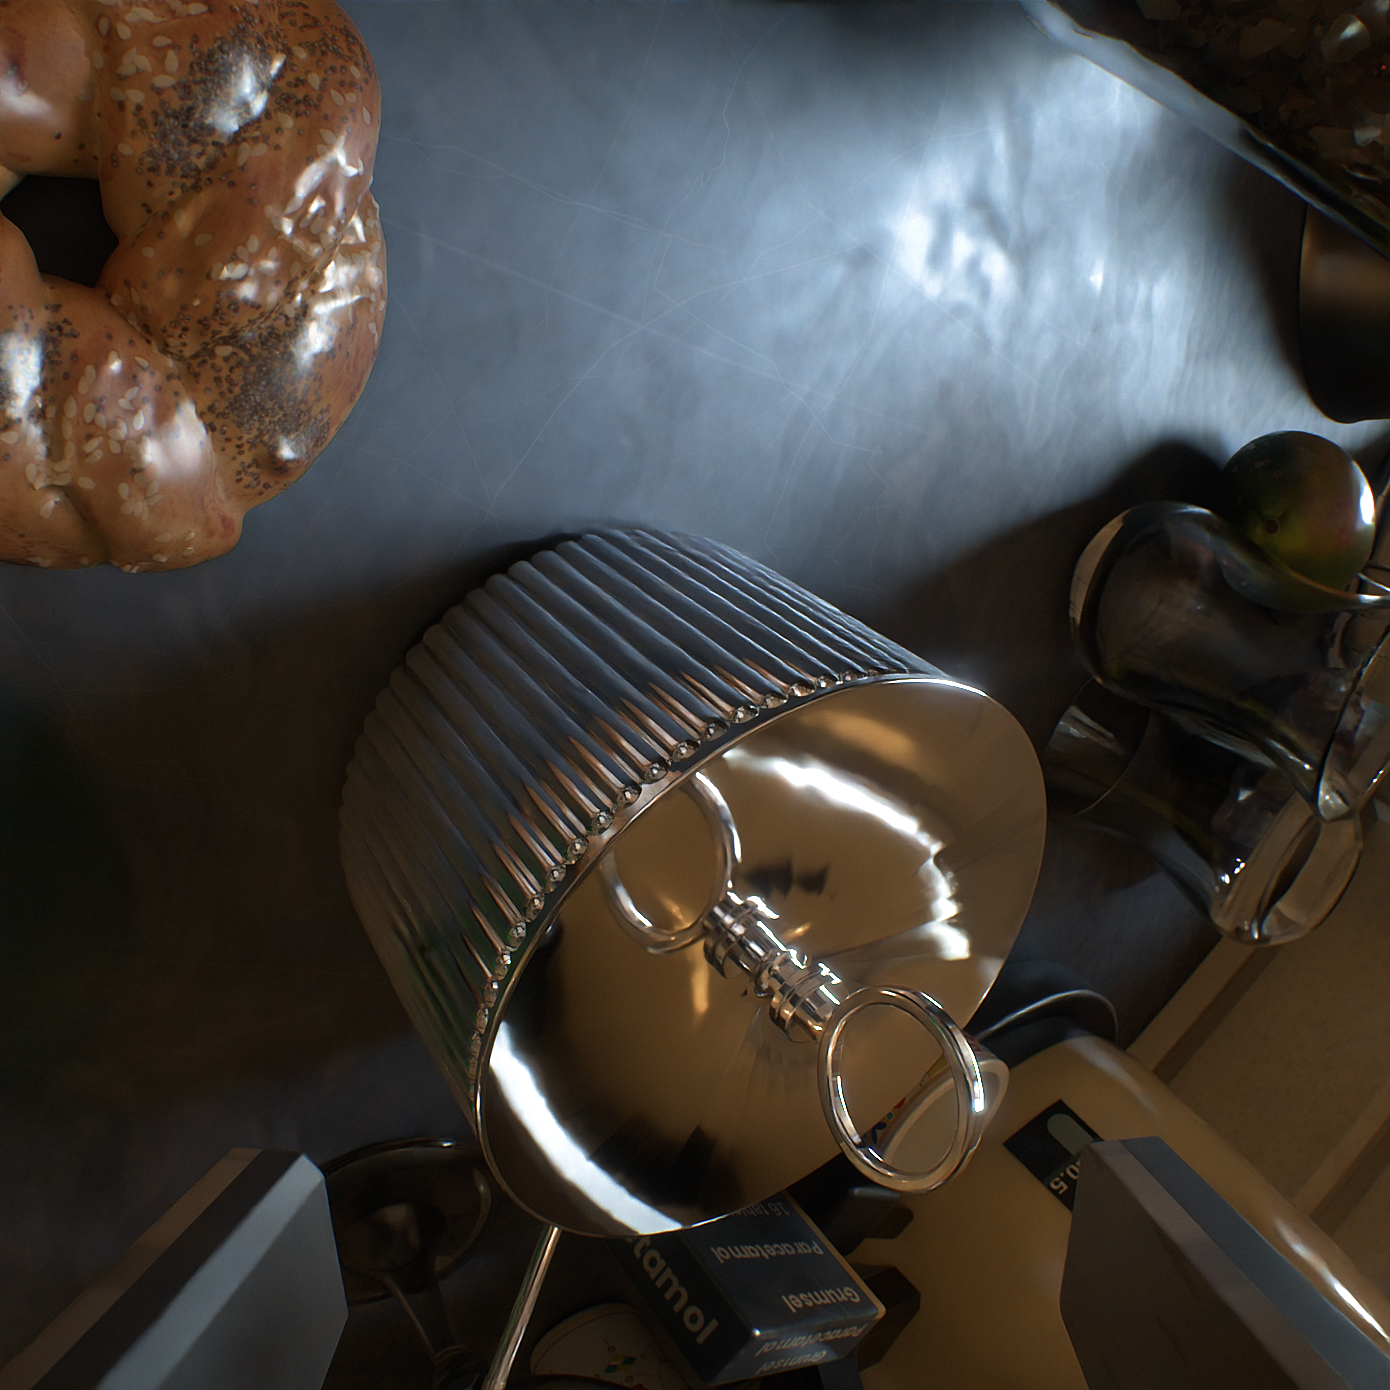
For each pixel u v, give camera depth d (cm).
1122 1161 8.3
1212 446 29.0
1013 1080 31.3
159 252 11.4
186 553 13.5
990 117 19.7
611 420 18.5
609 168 16.3
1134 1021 46.1
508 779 14.6
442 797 15.4
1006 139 20.2
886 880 17.0
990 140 20.0
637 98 16.0
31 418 11.2
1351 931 44.7
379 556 17.3
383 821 16.7
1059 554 27.0
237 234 11.4
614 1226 16.9
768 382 19.9
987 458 24.0
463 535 18.0
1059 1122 29.6
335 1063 21.6
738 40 16.3
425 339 16.1
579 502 18.9
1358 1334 5.2
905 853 16.9
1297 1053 42.9
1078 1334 8.5
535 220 16.1
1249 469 27.4
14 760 15.3
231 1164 8.6
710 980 15.9
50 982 17.2
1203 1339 6.1
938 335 21.6
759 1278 22.1
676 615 15.9
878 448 22.1
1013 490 25.0
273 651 17.0
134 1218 20.5
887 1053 19.3
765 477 20.9
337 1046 21.4
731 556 19.0
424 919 15.2
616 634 15.8
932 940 18.5
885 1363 28.4
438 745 16.0
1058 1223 27.2
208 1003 19.3
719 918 15.2
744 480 20.6
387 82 13.9
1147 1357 6.9
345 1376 27.0
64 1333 5.6
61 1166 18.9
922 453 22.8
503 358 16.9
